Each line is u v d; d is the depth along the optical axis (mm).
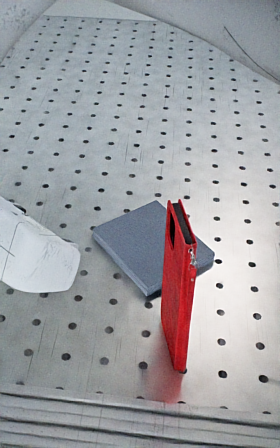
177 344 725
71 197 1026
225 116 1238
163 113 1249
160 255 889
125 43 1530
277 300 838
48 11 1674
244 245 928
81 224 970
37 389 687
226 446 636
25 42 1538
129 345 778
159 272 861
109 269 888
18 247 572
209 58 1457
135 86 1345
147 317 815
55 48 1508
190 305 671
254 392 722
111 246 904
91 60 1452
